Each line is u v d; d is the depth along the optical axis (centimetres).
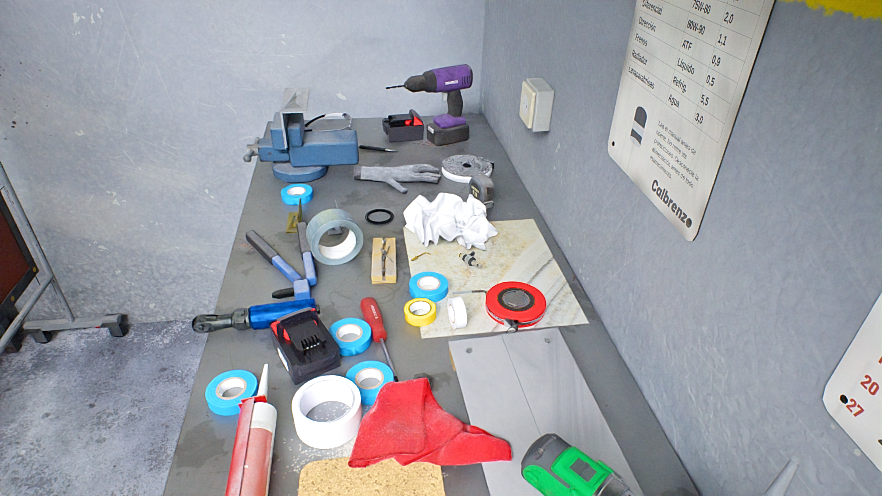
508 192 146.2
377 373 91.6
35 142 185.3
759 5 59.5
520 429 82.1
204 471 77.8
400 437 79.9
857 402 50.7
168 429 190.0
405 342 99.6
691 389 77.8
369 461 78.5
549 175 130.9
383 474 77.5
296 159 146.8
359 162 158.9
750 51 61.3
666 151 79.5
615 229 98.2
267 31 176.8
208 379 91.5
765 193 60.9
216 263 222.3
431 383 90.3
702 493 76.9
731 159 66.1
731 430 69.6
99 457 180.6
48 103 179.1
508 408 85.2
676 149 77.0
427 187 147.5
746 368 66.0
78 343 222.5
